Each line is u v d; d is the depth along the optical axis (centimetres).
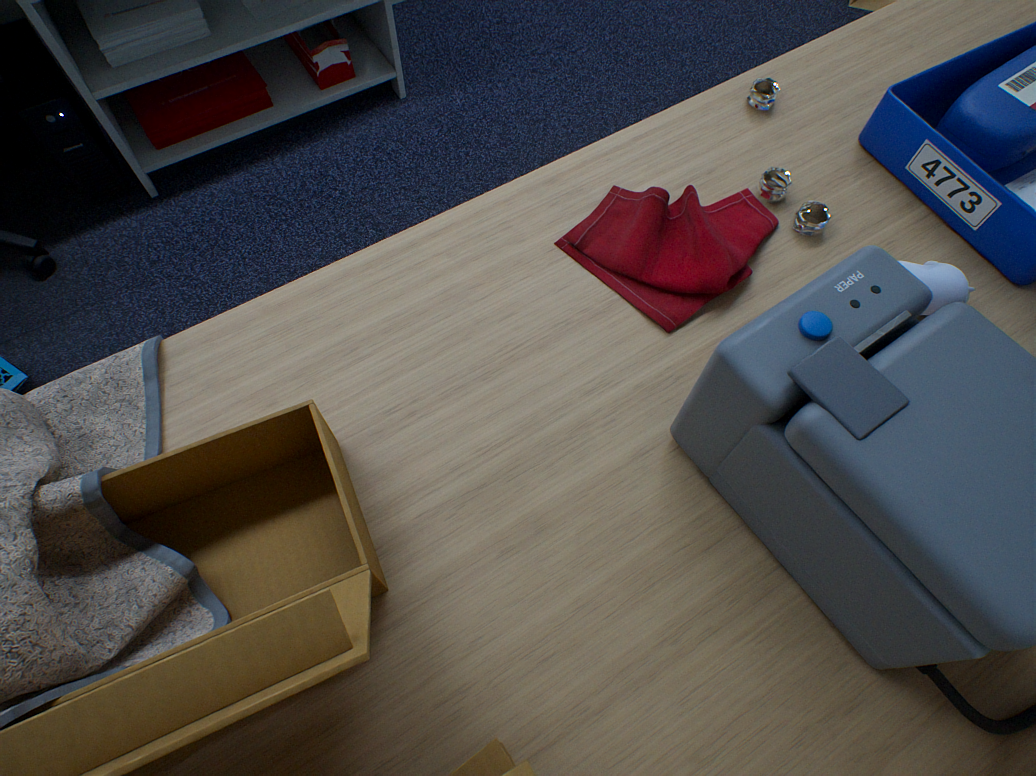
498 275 47.7
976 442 28.7
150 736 21.2
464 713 34.8
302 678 21.6
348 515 33.2
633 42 197.1
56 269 156.6
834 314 32.5
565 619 37.0
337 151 175.4
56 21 151.0
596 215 49.9
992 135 49.0
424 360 44.4
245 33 150.5
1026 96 50.0
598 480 40.7
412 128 179.7
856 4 205.1
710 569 38.3
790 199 51.3
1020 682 35.9
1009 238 46.4
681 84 189.1
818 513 31.9
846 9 205.0
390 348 44.8
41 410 41.7
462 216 50.1
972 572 26.2
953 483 27.8
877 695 35.5
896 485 27.7
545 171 52.3
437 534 39.0
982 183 46.4
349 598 28.4
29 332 148.7
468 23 200.0
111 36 139.5
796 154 53.5
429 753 33.9
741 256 46.2
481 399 43.1
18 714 28.2
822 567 34.2
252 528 38.7
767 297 47.1
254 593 37.1
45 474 34.8
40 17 126.3
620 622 36.9
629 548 38.8
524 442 41.8
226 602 36.9
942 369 30.3
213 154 172.5
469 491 40.3
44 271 153.5
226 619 35.4
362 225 164.1
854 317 32.5
